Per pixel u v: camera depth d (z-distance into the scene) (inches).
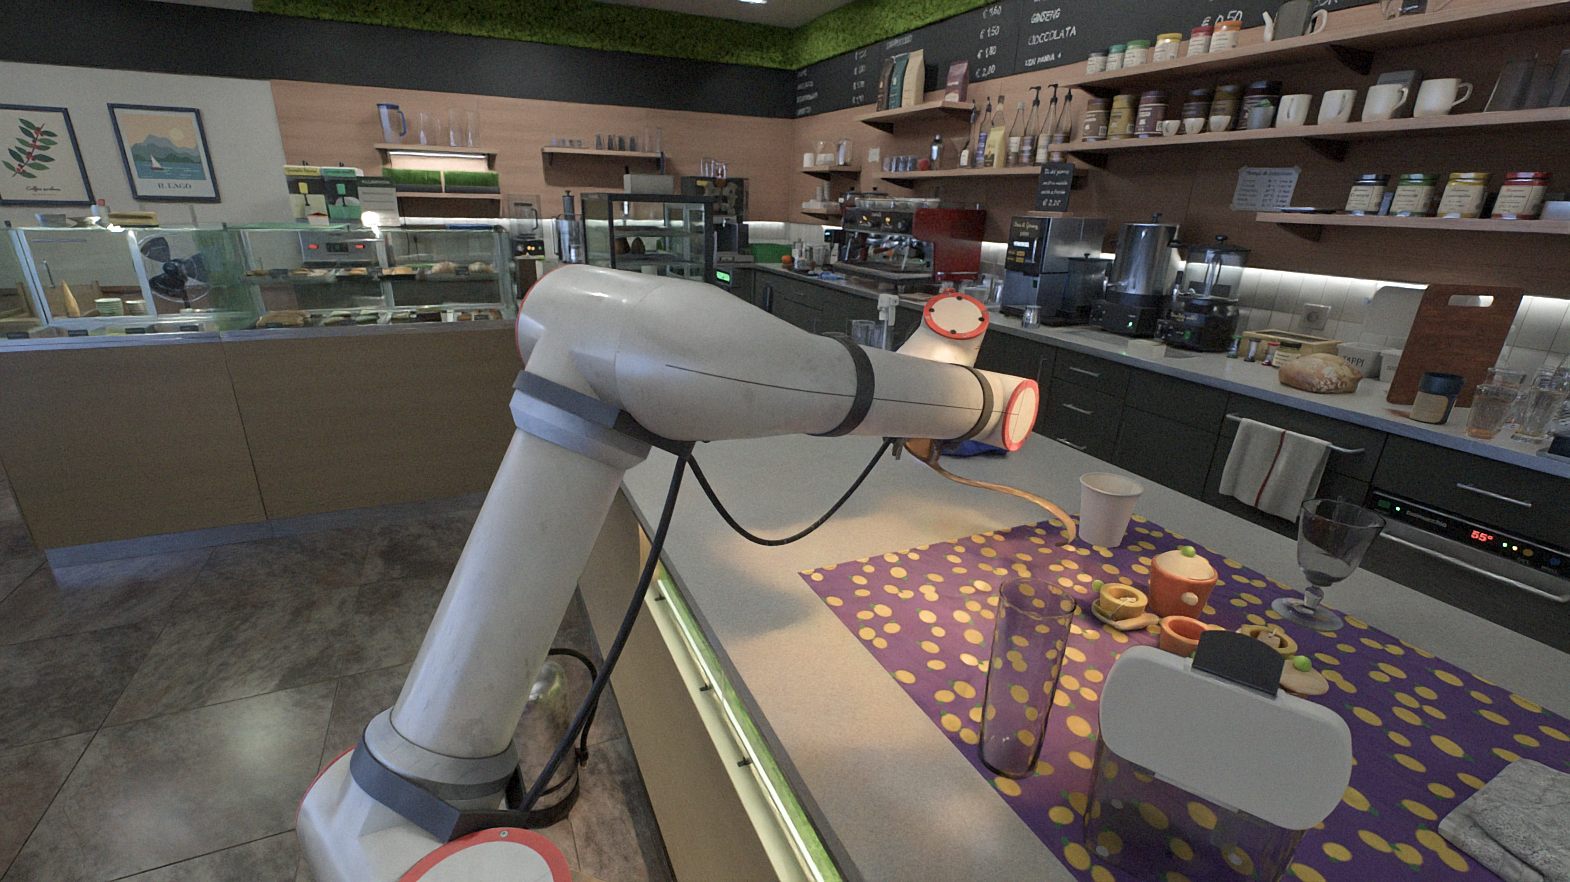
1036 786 24.31
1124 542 42.20
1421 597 37.09
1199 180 106.98
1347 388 78.25
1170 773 18.60
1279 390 79.22
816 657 30.88
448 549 117.99
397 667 88.64
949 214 146.06
